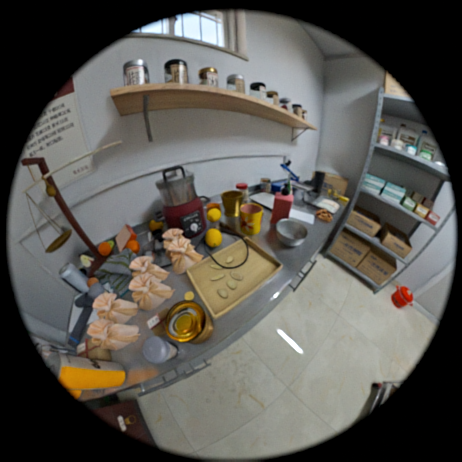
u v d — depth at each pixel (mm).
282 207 466
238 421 299
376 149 554
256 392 459
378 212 869
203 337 181
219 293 291
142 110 267
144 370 139
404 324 432
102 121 210
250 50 265
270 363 617
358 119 618
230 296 288
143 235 515
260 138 670
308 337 720
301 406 322
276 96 432
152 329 197
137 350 169
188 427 244
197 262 367
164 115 337
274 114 496
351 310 791
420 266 489
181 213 389
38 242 180
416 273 533
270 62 348
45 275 222
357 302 830
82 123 163
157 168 439
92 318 196
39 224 168
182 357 175
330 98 696
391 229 742
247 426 267
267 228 509
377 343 462
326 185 1039
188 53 197
